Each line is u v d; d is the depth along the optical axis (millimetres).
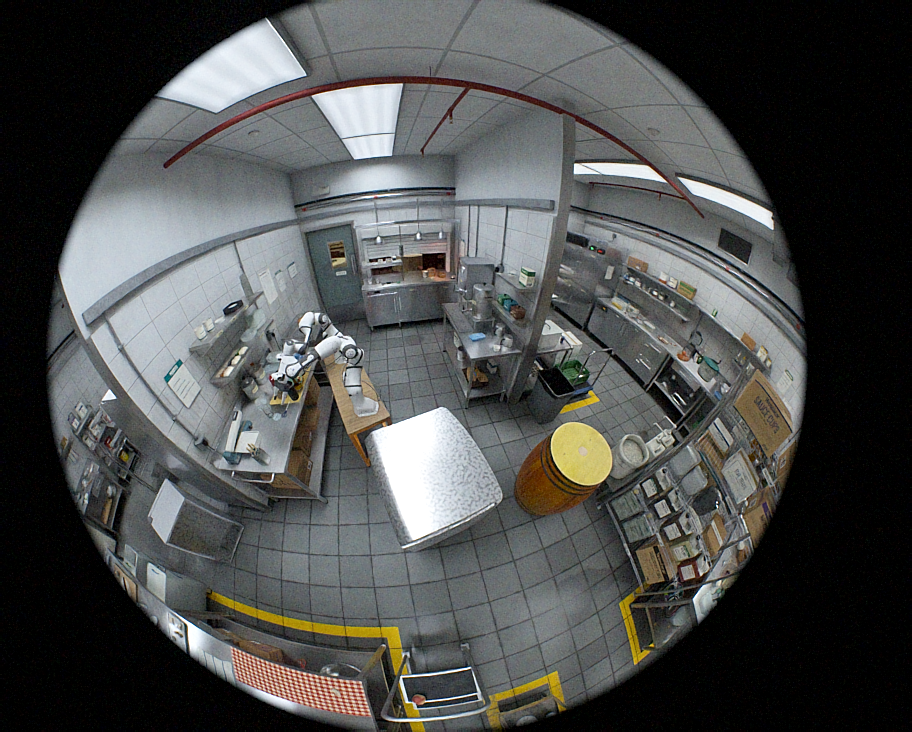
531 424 2392
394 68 515
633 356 2770
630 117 443
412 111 1149
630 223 2575
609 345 3310
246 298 1633
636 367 2721
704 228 1132
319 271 3746
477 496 993
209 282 1223
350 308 4380
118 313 390
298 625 724
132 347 513
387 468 1139
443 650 683
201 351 1097
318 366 2690
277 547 1290
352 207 3058
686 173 607
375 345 3780
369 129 1390
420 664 571
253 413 1527
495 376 2734
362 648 665
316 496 1563
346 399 1909
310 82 480
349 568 1259
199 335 1019
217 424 1226
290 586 1017
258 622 606
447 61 457
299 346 1563
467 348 2194
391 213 3293
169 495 773
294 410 1575
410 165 2785
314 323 1820
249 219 1673
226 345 1470
